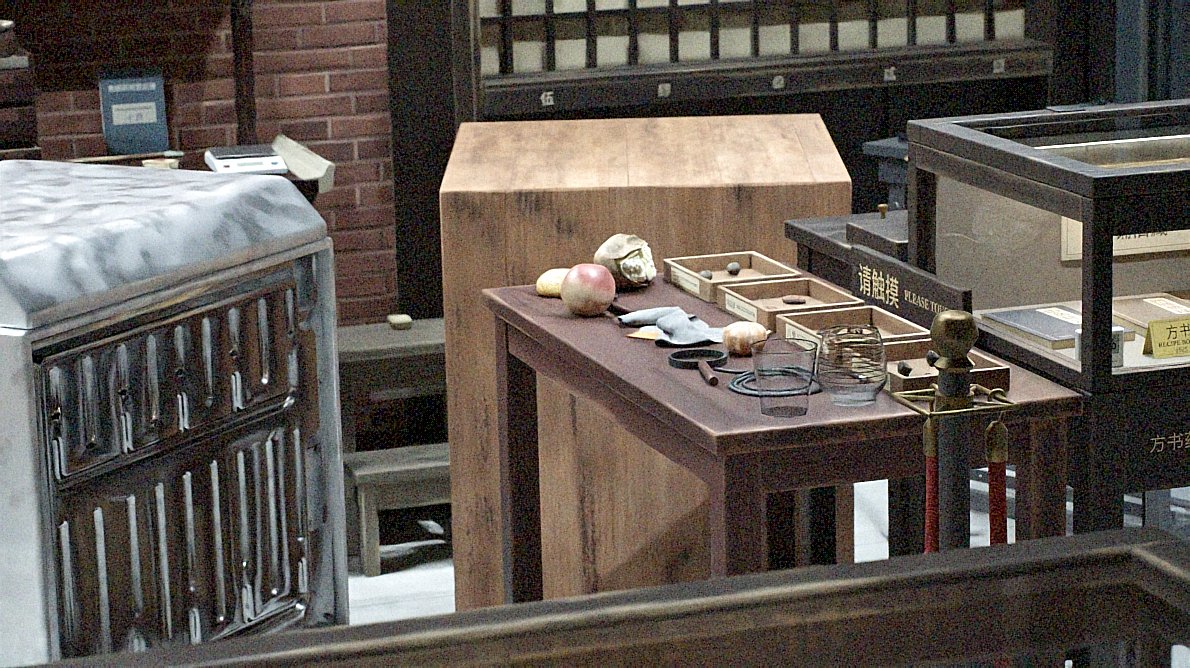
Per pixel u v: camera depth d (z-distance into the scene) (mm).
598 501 5056
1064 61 6702
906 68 6413
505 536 4709
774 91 6328
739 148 5302
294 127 6183
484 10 6238
